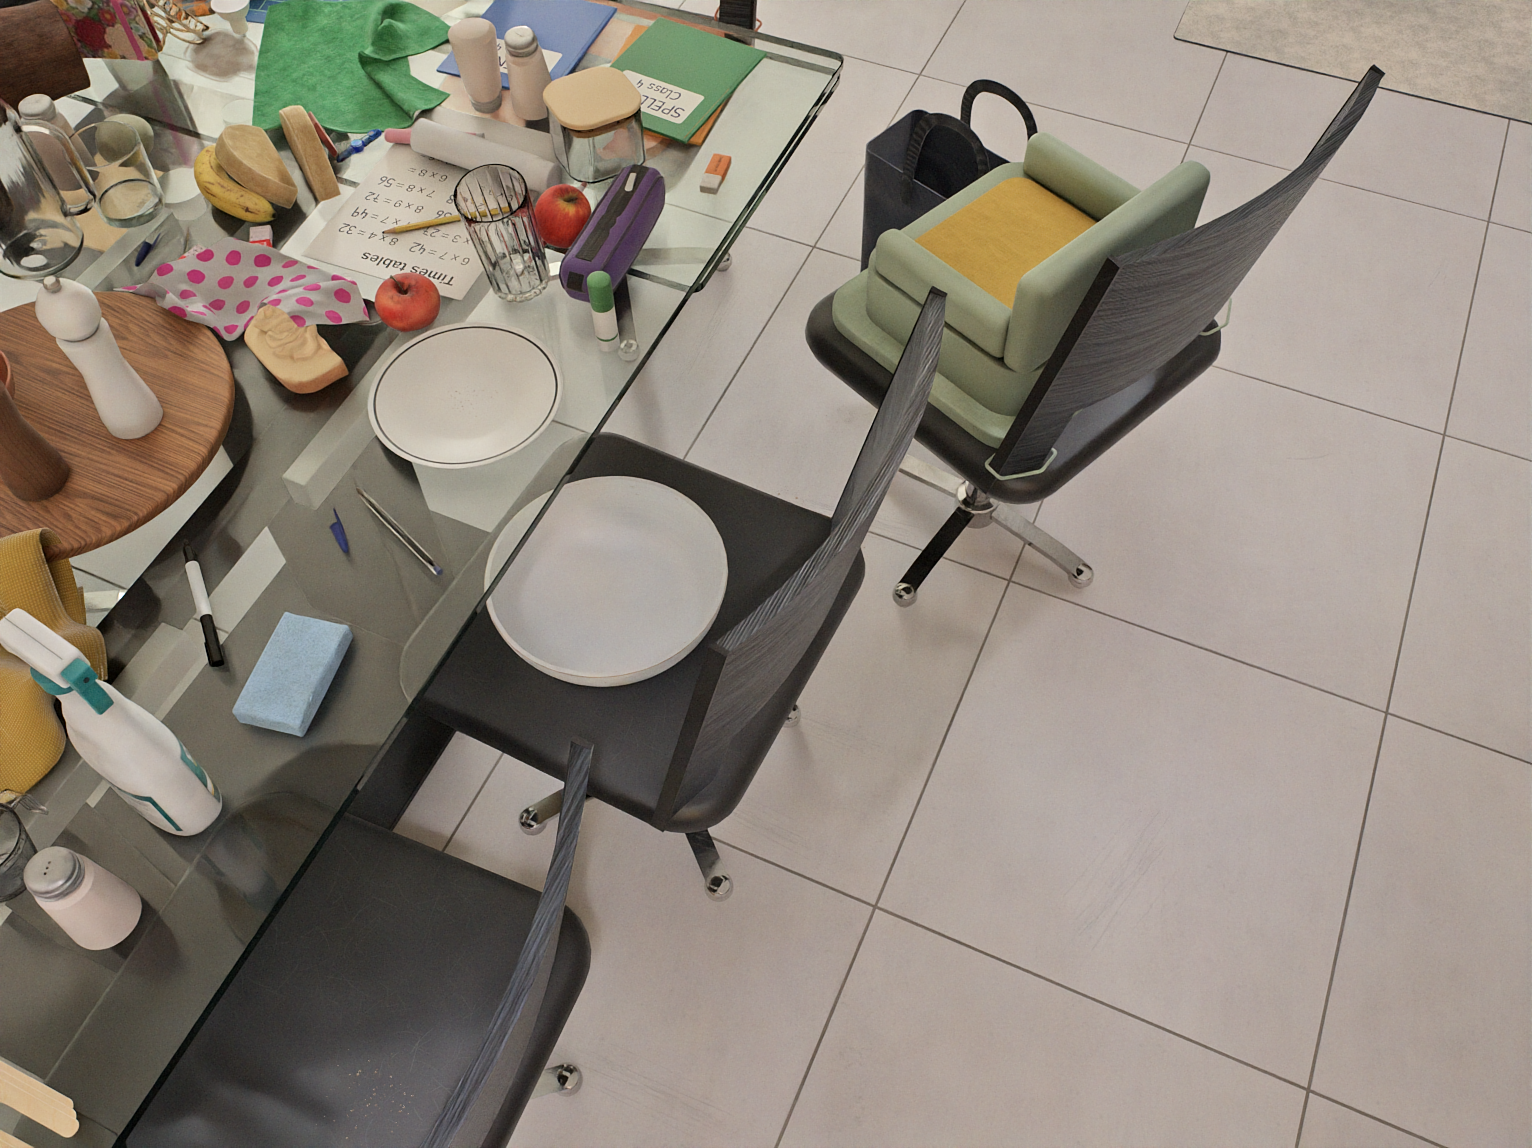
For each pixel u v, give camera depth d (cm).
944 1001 177.2
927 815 192.2
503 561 154.6
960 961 180.2
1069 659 206.6
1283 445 230.2
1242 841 189.4
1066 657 206.9
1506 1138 166.7
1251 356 242.1
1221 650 207.2
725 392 239.0
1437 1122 167.8
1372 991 177.2
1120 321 140.5
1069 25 299.8
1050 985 178.2
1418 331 245.1
